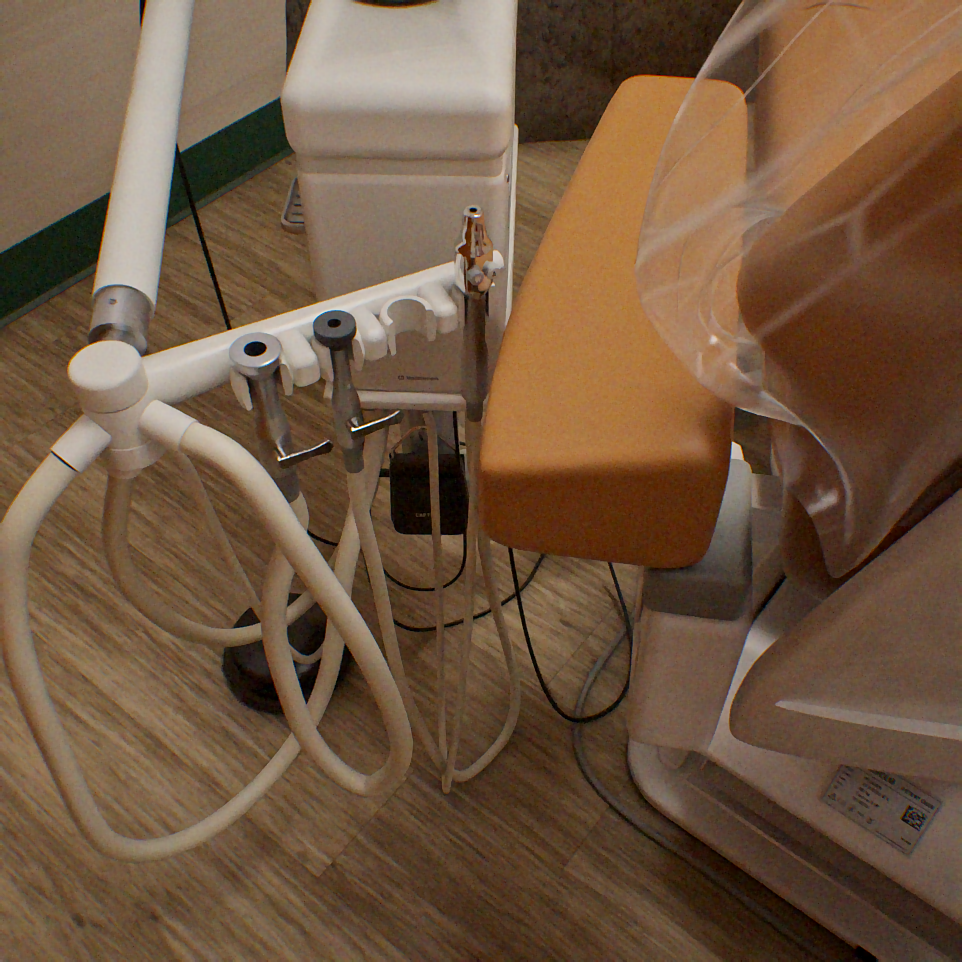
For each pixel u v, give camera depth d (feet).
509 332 1.982
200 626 2.691
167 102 2.243
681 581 1.945
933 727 2.075
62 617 4.017
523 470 1.753
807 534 1.979
